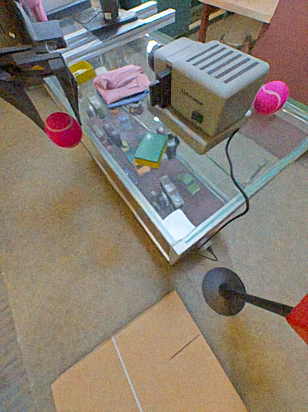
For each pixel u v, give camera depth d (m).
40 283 1.181
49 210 1.434
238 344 0.940
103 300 1.098
